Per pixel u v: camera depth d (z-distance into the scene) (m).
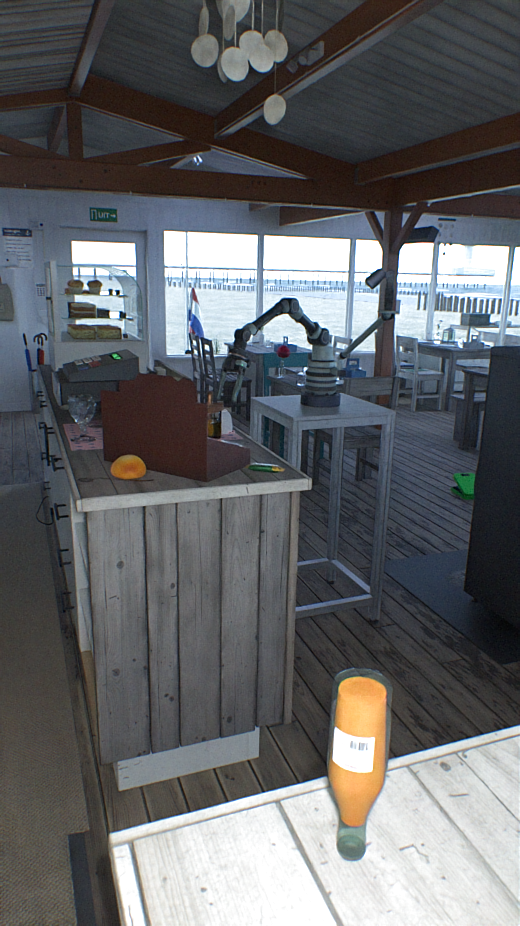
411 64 3.441
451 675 2.653
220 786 2.063
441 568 3.638
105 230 7.421
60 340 3.387
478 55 3.235
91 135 6.578
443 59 3.336
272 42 1.472
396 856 0.633
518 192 8.911
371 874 0.613
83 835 1.855
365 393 4.550
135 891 0.591
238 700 1.988
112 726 1.860
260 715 2.035
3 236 7.016
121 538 1.722
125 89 4.683
